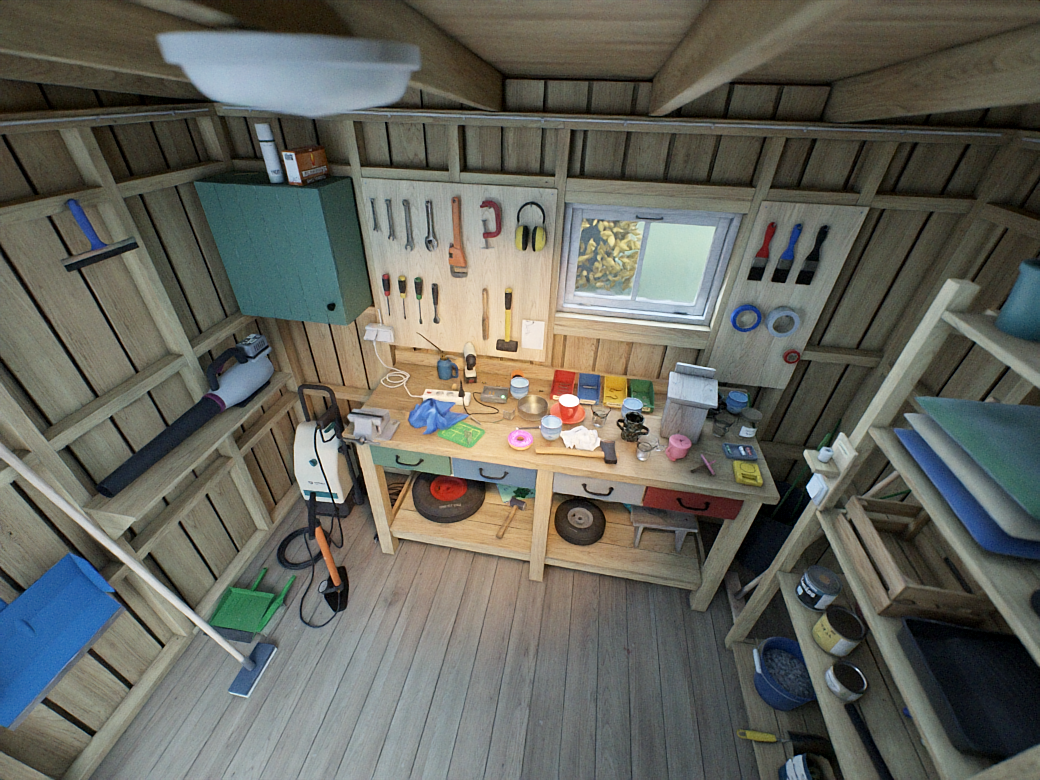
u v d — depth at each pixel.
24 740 1.471
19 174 1.280
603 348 2.186
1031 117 1.383
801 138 1.566
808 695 1.704
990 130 1.409
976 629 1.084
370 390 2.622
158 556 1.886
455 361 2.286
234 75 0.501
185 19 1.020
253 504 2.354
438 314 2.156
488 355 2.238
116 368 1.617
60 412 1.457
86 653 1.637
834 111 1.449
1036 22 0.783
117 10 0.879
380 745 1.730
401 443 1.846
